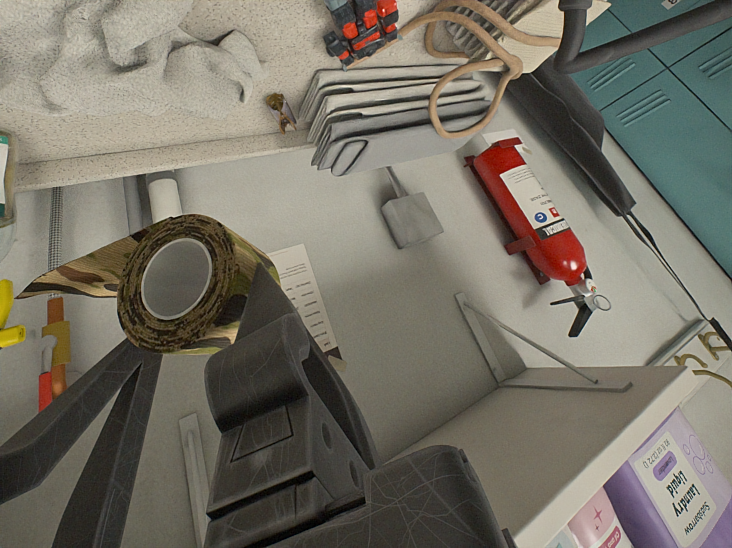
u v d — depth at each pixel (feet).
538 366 2.337
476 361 2.220
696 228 3.627
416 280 2.384
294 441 0.191
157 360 0.450
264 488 0.176
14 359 1.554
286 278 2.112
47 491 1.386
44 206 1.906
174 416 1.624
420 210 2.502
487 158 2.840
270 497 0.174
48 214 1.892
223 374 0.226
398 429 1.884
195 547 1.432
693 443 1.454
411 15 1.691
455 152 3.184
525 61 1.751
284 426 0.201
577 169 3.402
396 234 2.455
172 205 1.940
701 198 3.562
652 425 1.356
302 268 2.175
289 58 1.657
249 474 0.186
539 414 1.652
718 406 2.632
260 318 0.309
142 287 0.418
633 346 2.674
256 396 0.215
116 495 0.341
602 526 1.241
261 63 1.588
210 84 1.319
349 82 1.891
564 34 0.372
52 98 1.185
